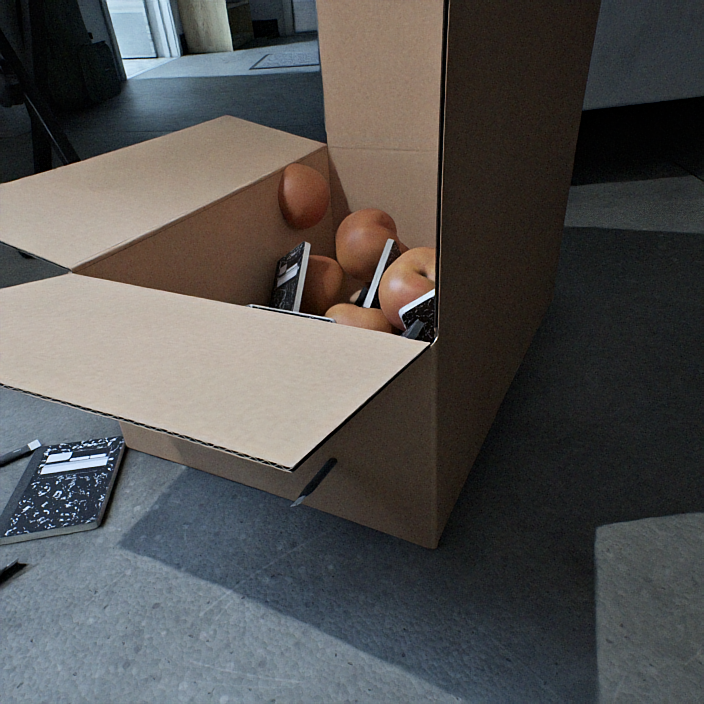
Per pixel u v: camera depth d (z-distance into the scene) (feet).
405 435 1.408
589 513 1.643
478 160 1.249
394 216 2.803
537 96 1.596
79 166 2.257
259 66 10.458
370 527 1.634
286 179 2.496
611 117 5.377
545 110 1.718
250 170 2.430
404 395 1.349
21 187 2.061
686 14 3.193
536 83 1.555
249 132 2.793
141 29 12.153
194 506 1.761
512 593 1.453
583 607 1.417
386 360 1.147
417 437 1.393
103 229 1.898
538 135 1.707
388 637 1.379
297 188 2.488
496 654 1.335
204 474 1.873
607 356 2.270
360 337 1.264
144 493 1.825
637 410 1.994
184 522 1.713
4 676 1.397
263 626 1.424
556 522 1.622
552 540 1.574
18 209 1.935
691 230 3.186
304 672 1.329
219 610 1.469
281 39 14.467
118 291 1.545
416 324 1.761
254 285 2.470
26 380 1.039
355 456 1.524
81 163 2.281
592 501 1.677
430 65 2.425
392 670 1.318
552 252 2.377
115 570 1.598
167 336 1.248
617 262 2.946
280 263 2.532
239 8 14.588
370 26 2.462
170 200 2.122
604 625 1.381
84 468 1.905
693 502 1.662
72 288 1.558
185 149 2.529
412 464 1.444
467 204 1.242
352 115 2.666
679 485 1.714
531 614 1.407
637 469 1.771
